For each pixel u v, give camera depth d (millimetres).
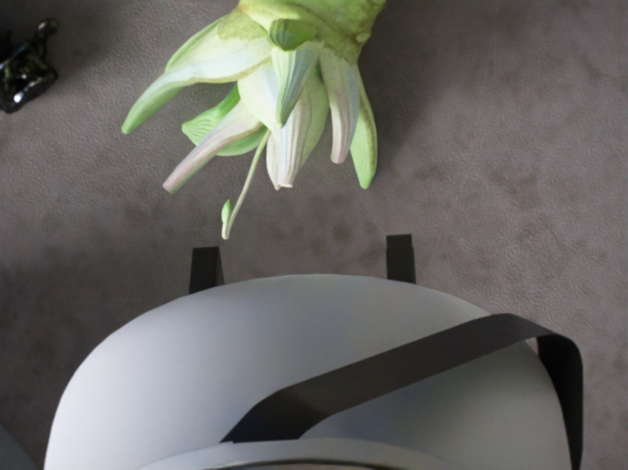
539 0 391
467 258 390
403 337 247
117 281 390
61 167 390
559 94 391
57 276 390
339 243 390
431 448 230
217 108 381
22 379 389
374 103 391
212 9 391
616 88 391
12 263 390
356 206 390
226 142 373
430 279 390
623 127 391
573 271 390
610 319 390
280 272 390
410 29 391
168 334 253
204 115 386
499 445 236
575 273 390
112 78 391
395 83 391
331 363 241
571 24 391
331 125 391
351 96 369
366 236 390
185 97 391
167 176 390
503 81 391
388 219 390
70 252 390
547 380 260
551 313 390
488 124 391
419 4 391
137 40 391
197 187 390
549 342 263
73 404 256
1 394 389
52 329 389
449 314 255
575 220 390
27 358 389
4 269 390
